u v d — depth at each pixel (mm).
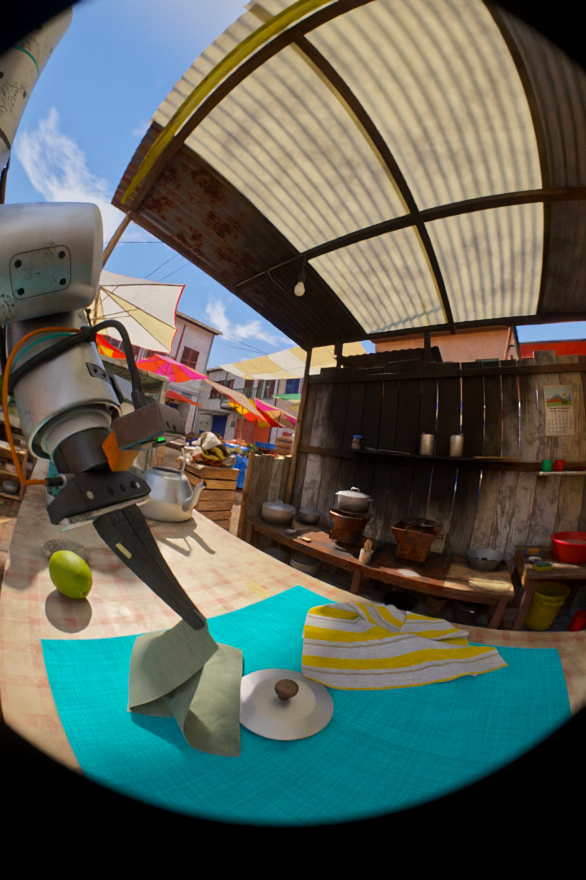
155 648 120
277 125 768
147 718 66
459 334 7710
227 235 1528
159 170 997
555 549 672
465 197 829
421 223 998
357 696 126
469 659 141
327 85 539
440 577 987
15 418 1654
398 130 657
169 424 167
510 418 1328
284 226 1375
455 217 965
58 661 78
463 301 1503
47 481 110
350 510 1562
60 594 172
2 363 136
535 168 481
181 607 138
